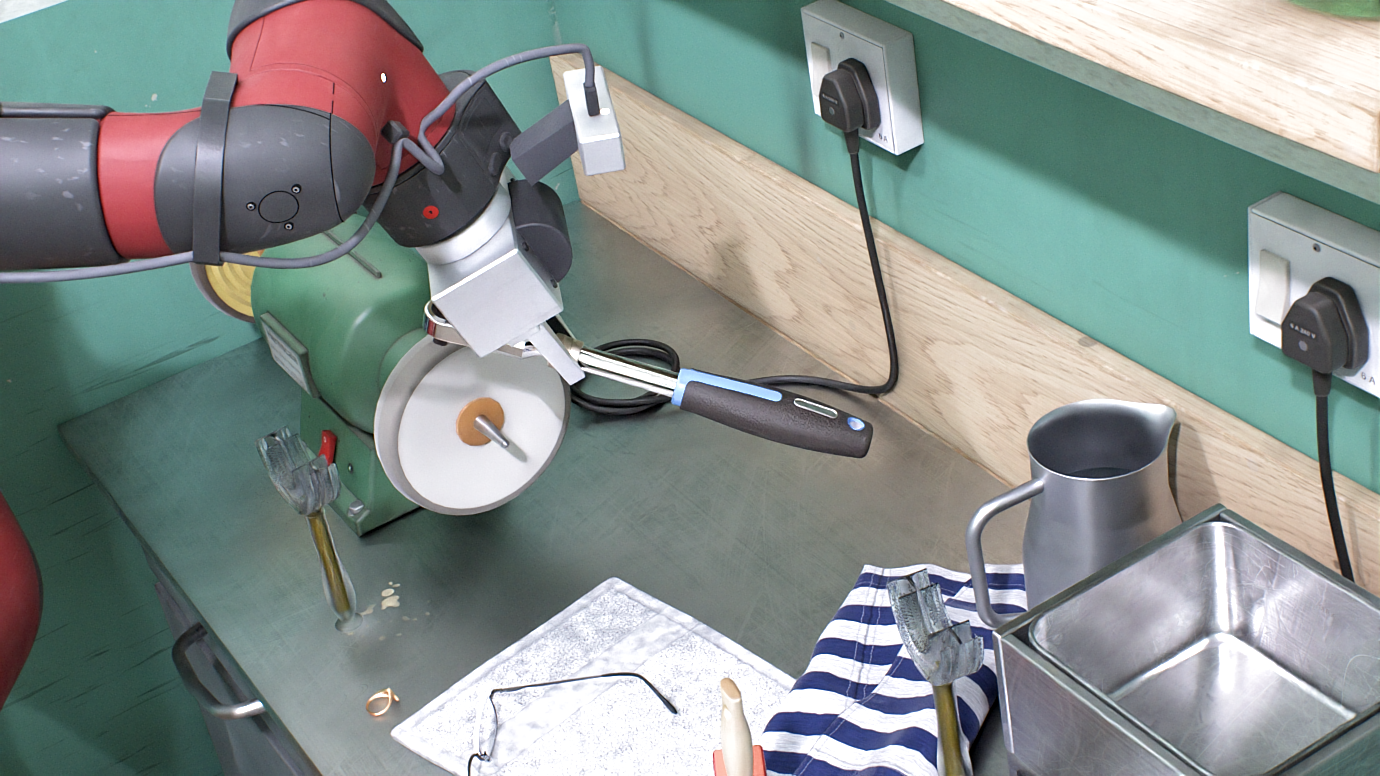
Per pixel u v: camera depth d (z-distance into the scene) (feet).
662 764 4.496
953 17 4.628
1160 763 3.524
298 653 5.035
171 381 6.196
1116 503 4.220
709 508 5.249
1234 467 4.323
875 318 5.367
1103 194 4.426
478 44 6.371
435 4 6.242
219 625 5.177
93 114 3.578
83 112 3.578
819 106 5.126
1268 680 4.023
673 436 5.540
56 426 6.125
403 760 4.660
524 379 4.946
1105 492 4.204
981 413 5.107
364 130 3.685
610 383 5.805
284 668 4.996
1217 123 4.026
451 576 5.188
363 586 5.213
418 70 3.996
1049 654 3.761
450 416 4.884
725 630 4.847
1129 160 4.303
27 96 5.705
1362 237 3.769
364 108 3.711
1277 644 4.027
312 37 3.744
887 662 4.623
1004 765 4.353
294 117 3.574
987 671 4.463
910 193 5.092
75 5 5.678
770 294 5.834
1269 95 2.935
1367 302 3.757
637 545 5.170
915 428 5.394
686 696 4.662
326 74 3.677
